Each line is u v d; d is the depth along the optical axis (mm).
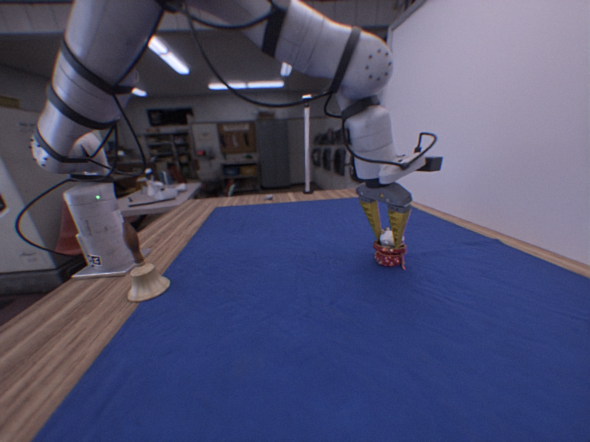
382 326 347
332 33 294
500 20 609
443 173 846
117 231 538
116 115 393
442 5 792
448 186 828
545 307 367
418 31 919
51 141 402
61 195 1950
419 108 948
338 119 8701
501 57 614
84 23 270
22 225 1703
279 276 493
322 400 251
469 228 697
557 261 496
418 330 336
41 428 239
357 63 304
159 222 917
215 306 410
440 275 467
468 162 739
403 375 273
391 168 353
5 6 2642
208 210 1057
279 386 268
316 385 267
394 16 2993
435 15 826
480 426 222
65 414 251
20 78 4900
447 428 221
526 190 579
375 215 496
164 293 455
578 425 219
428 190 932
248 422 235
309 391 261
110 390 274
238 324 366
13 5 2645
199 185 2362
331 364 292
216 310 400
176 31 2913
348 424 229
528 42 550
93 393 271
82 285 500
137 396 265
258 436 223
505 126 617
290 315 379
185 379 282
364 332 338
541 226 553
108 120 391
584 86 461
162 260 595
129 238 415
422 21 892
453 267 493
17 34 2786
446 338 320
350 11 2934
